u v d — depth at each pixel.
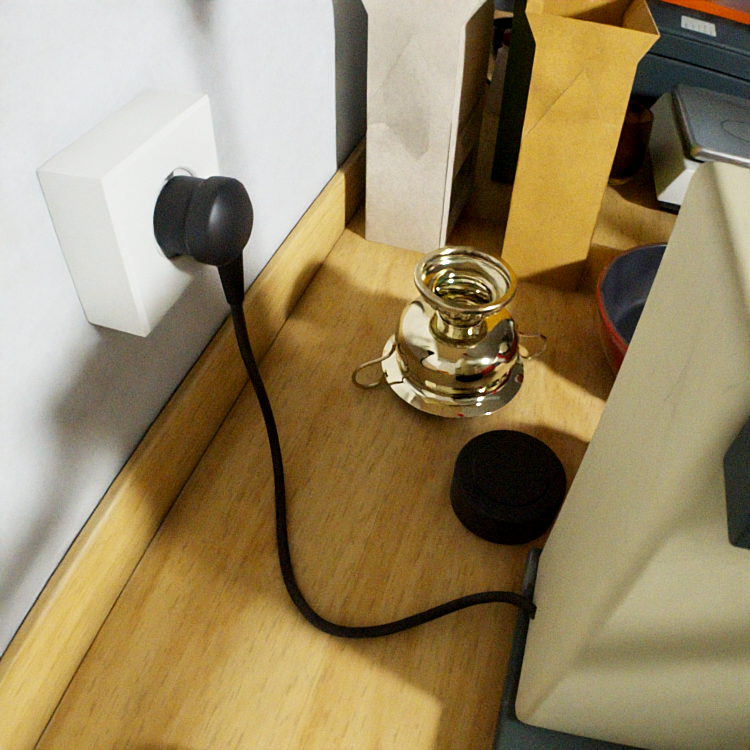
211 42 0.339
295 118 0.479
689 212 0.182
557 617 0.257
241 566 0.390
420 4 0.449
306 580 0.385
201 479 0.433
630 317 0.551
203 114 0.290
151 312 0.293
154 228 0.282
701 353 0.148
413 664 0.351
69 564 0.321
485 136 0.788
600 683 0.241
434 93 0.496
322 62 0.498
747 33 0.807
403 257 0.606
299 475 0.437
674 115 0.719
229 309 0.457
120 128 0.267
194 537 0.402
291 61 0.444
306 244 0.546
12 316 0.253
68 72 0.243
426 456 0.451
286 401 0.482
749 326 0.130
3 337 0.251
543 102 0.463
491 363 0.444
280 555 0.390
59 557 0.323
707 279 0.153
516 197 0.527
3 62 0.208
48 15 0.220
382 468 0.443
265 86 0.418
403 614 0.372
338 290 0.571
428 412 0.462
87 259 0.272
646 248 0.541
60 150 0.254
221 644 0.356
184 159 0.286
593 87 0.445
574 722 0.281
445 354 0.441
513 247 0.563
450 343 0.443
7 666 0.281
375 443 0.457
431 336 0.448
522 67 0.609
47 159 0.248
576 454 0.454
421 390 0.470
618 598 0.192
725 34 0.784
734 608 0.179
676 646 0.204
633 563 0.178
